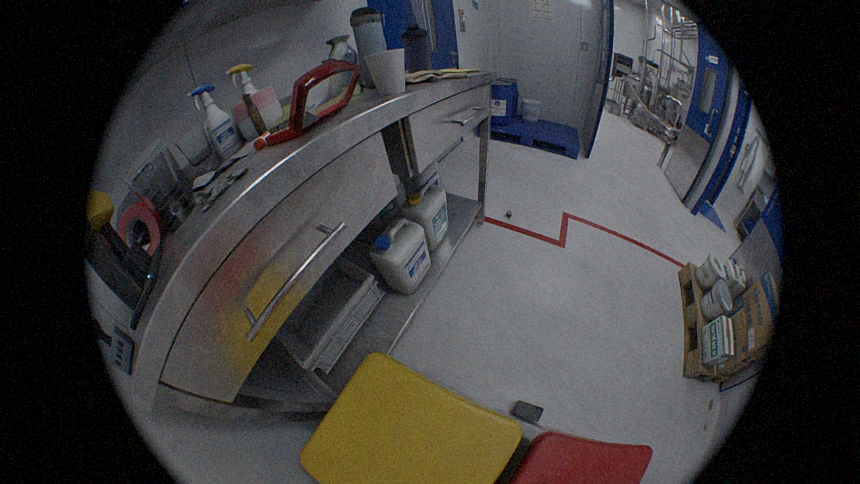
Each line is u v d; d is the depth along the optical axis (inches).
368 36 13.06
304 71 21.89
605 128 100.13
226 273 6.18
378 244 24.16
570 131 77.08
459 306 38.51
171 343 3.11
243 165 8.93
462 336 34.73
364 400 10.64
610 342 28.33
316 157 8.41
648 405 17.22
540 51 62.34
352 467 7.46
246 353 7.49
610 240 43.09
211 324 5.53
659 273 33.91
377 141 12.04
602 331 30.14
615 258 39.56
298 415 12.19
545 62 65.72
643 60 67.85
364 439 8.89
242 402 7.49
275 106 14.21
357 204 12.66
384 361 12.34
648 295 31.56
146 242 5.12
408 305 30.65
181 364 3.55
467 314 37.28
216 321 5.80
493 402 26.66
